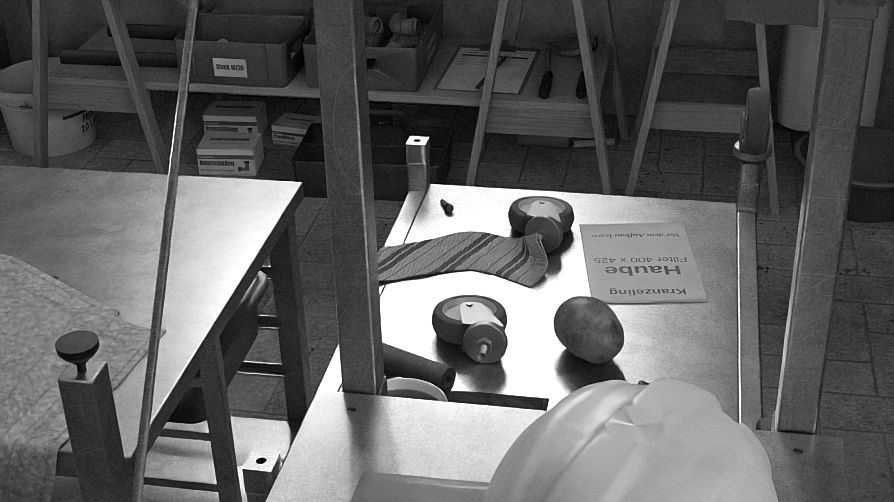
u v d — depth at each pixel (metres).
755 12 2.973
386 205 3.454
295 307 2.269
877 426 2.583
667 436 0.800
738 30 3.732
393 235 1.875
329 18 0.924
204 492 2.227
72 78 3.508
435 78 3.443
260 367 2.347
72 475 2.099
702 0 3.709
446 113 3.968
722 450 0.794
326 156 0.979
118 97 3.506
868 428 2.578
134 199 2.151
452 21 3.879
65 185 2.205
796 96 3.563
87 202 2.147
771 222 3.322
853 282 3.059
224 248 1.997
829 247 0.939
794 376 0.997
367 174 0.993
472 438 1.023
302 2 3.722
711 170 3.588
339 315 1.047
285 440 2.346
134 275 1.934
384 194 3.465
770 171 3.298
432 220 1.911
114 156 3.759
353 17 0.922
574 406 0.832
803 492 0.958
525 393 1.534
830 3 0.852
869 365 2.765
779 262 3.147
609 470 0.770
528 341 1.629
